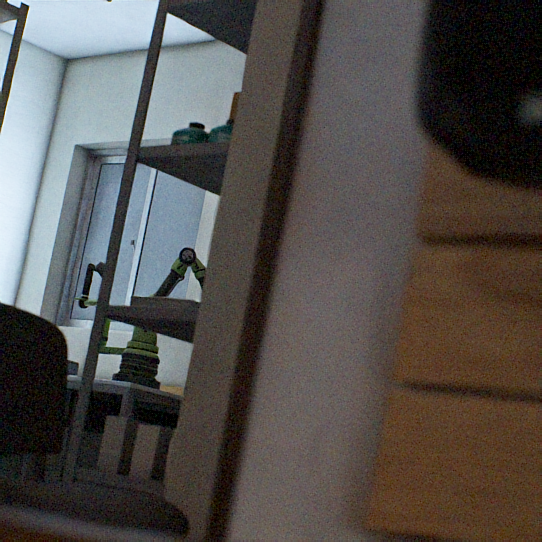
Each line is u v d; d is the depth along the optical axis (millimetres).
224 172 3293
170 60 6440
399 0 1312
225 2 3263
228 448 1306
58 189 6749
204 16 3384
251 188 2926
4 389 2740
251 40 3035
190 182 3461
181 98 6325
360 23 1338
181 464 2867
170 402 4887
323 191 1317
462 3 962
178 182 6374
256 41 3024
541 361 1095
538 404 1087
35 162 6827
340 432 1236
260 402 1305
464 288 1159
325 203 1312
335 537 1211
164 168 3361
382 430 1179
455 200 1187
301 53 1368
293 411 1277
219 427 2823
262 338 1322
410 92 1277
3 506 2184
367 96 1310
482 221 1164
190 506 2823
